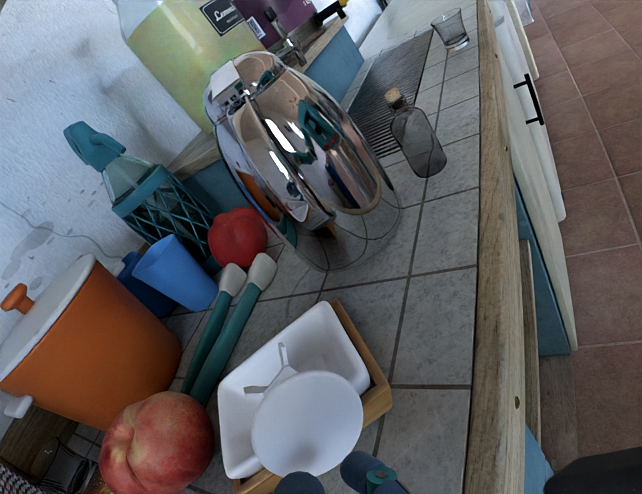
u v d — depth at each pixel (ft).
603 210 4.137
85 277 1.164
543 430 2.789
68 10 1.931
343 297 1.140
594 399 2.934
